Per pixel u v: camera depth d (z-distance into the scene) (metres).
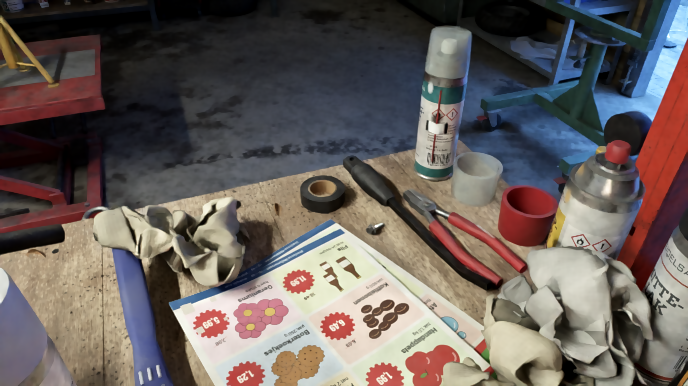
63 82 1.750
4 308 0.257
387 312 0.512
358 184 0.684
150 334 0.460
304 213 0.646
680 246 0.392
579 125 2.227
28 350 0.274
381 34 3.569
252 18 3.822
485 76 3.017
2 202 2.023
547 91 2.464
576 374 0.428
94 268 0.566
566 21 2.592
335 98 2.773
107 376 0.459
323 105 2.706
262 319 0.508
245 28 3.647
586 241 0.452
